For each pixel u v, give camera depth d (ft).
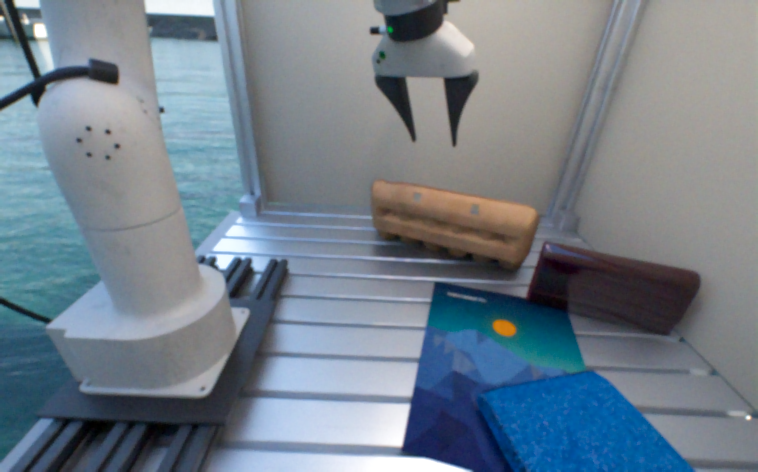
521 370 1.428
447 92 1.361
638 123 1.983
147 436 1.065
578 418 1.140
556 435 1.083
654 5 1.904
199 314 1.112
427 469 1.080
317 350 1.473
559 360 1.483
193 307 1.134
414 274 1.991
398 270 2.019
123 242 0.934
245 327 1.408
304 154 2.559
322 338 1.534
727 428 1.246
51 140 0.787
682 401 1.335
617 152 2.148
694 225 1.603
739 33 1.439
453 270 2.045
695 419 1.271
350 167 2.604
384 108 2.388
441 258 2.154
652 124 1.880
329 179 2.654
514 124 2.429
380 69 1.398
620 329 1.670
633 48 2.051
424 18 1.145
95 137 0.795
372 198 2.056
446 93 1.367
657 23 1.877
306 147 2.533
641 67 1.980
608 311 1.682
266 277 1.739
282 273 1.797
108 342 1.014
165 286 1.048
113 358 1.049
